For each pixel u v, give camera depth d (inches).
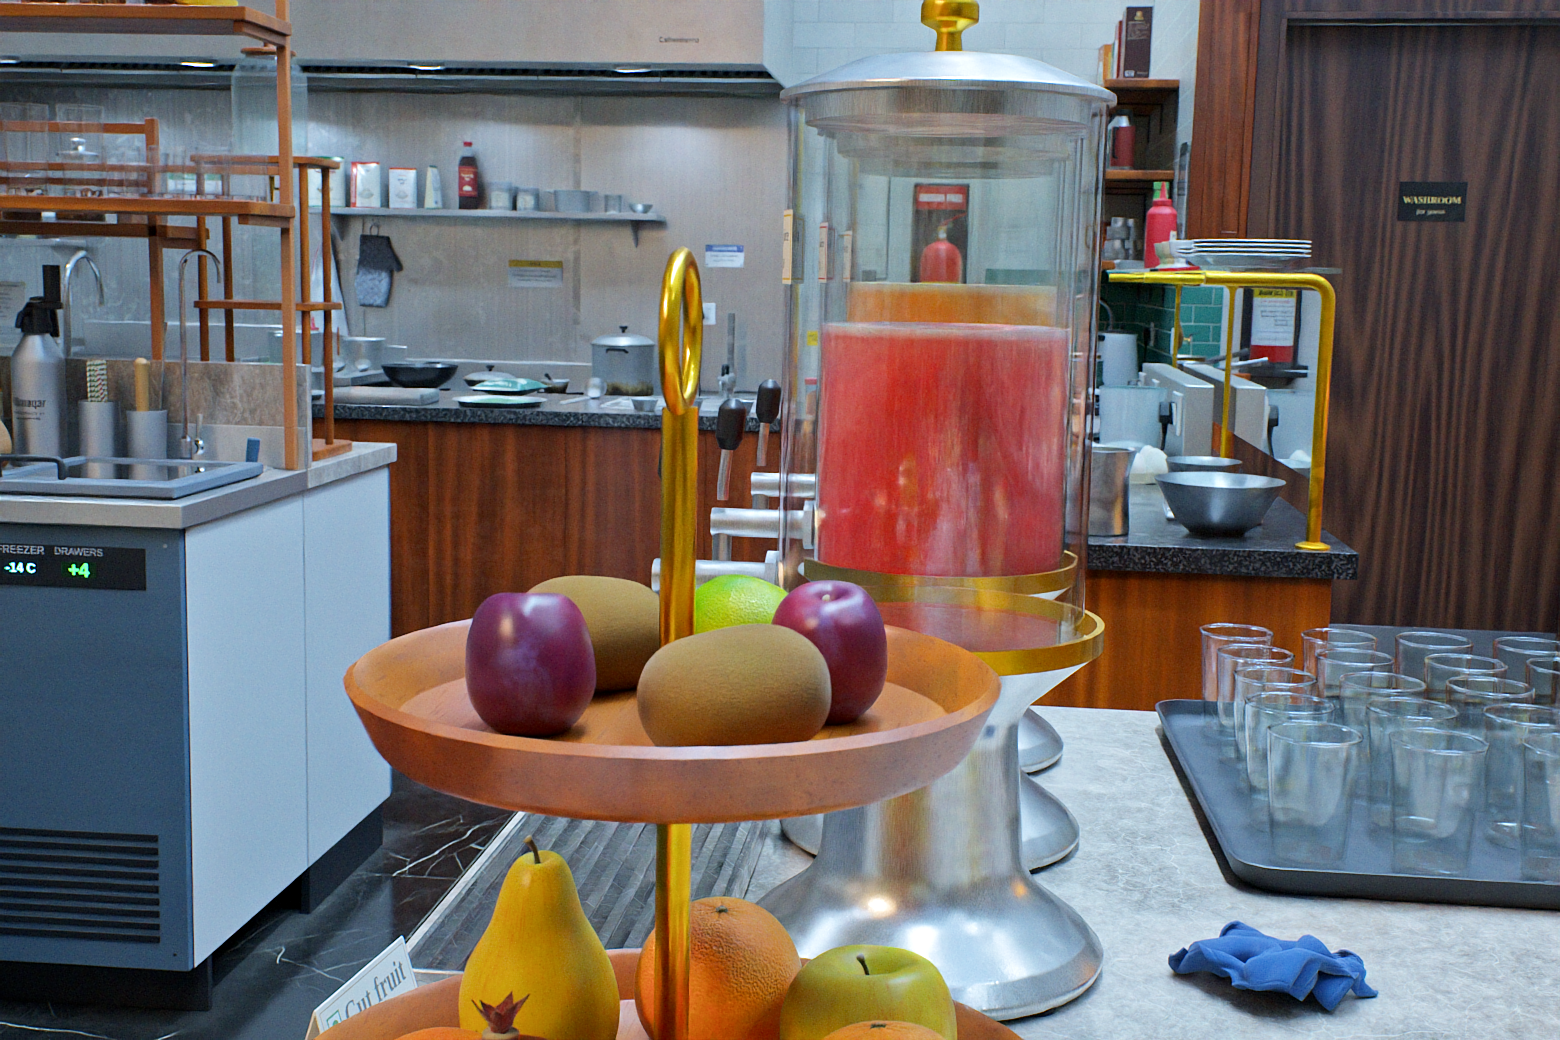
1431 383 217.26
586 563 196.23
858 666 26.09
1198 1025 37.47
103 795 117.18
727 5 244.22
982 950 37.77
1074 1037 36.72
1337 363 218.17
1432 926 43.61
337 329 291.25
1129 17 235.75
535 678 24.88
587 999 29.40
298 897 143.45
